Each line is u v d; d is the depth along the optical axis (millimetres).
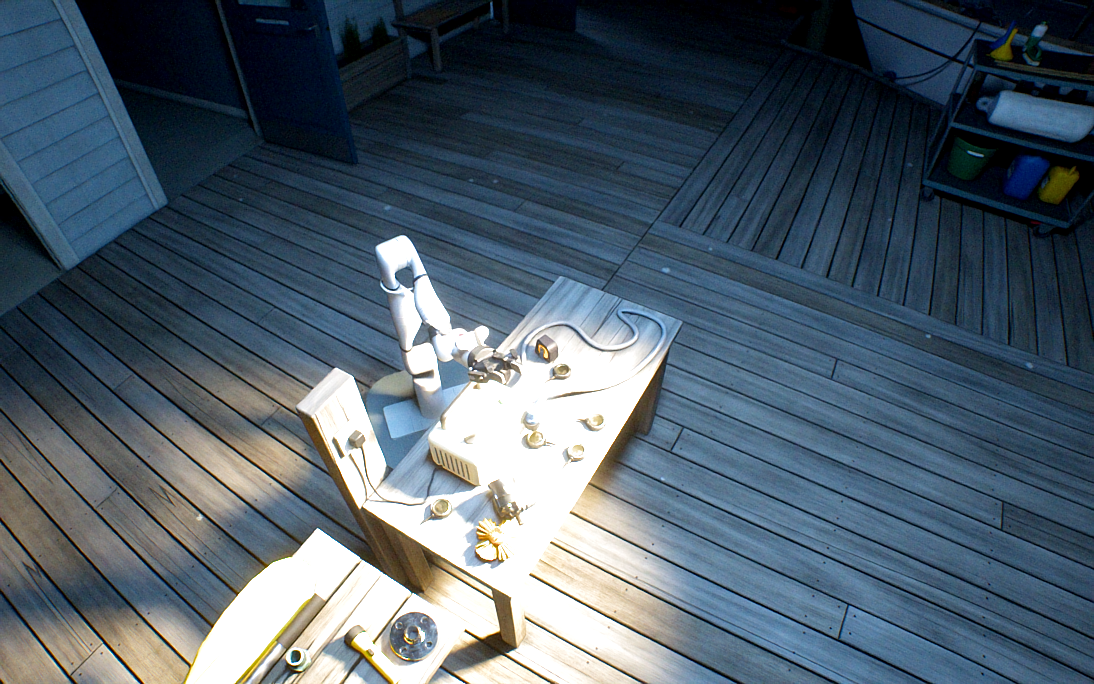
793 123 4409
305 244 3447
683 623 1909
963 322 2825
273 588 1359
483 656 1861
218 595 2006
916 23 4700
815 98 4681
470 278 3173
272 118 4167
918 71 4899
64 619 1926
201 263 3375
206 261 3386
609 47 5481
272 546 2148
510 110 4547
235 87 4532
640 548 2132
